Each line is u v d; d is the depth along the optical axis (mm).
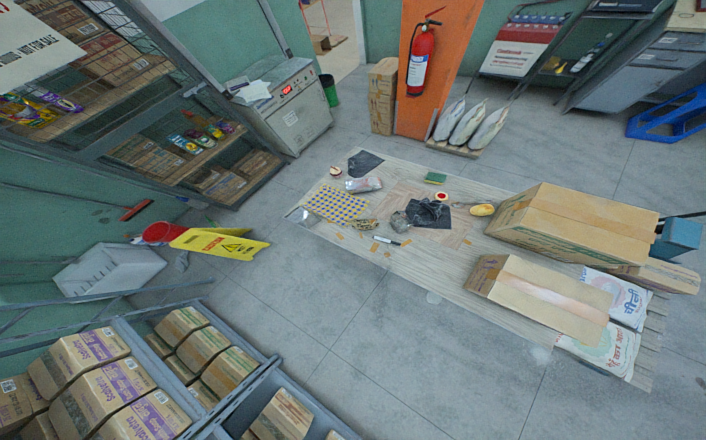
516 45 1636
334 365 1212
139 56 940
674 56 1254
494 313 594
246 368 1096
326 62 2929
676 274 983
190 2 1172
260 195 1916
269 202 1862
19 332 1059
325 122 2069
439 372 1131
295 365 1239
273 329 1351
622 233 471
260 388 1115
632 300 991
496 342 1159
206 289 1548
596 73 1778
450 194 799
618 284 1033
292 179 1956
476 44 2008
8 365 918
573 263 598
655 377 1008
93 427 669
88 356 808
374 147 2007
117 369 818
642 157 1569
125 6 759
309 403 1056
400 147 1960
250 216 1817
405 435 1032
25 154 980
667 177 1470
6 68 650
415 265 689
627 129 1694
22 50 653
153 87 1262
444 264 678
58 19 742
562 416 989
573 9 1525
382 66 1439
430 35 1018
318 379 1190
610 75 1475
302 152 2114
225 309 1457
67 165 1106
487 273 551
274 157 1999
